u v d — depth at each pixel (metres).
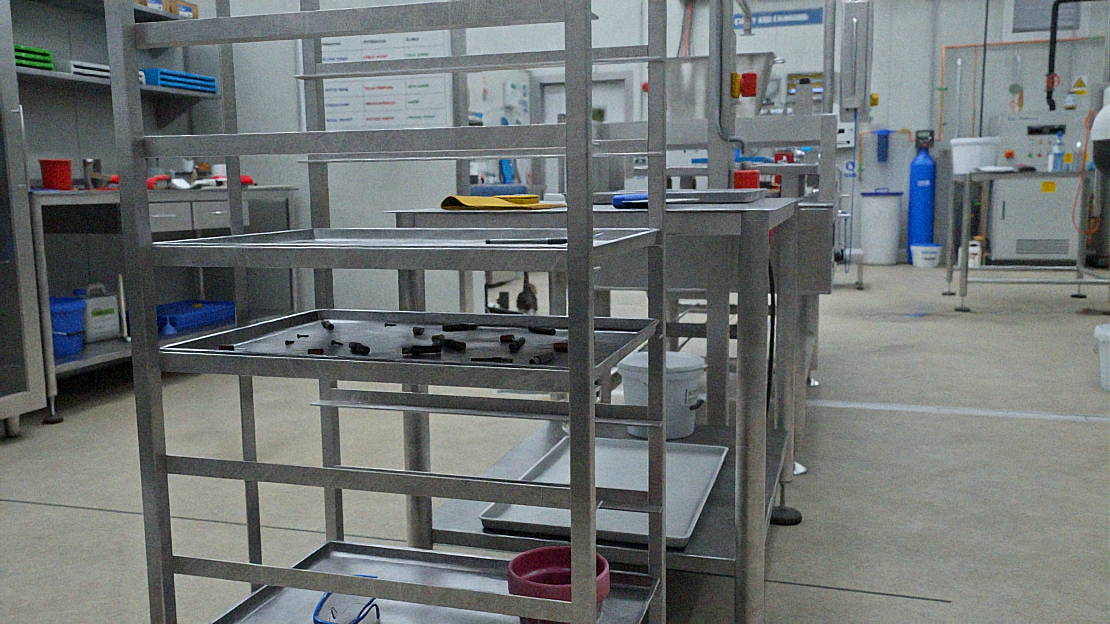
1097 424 3.481
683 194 1.970
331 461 1.688
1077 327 5.702
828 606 2.024
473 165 8.752
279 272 5.438
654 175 1.449
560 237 1.491
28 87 4.433
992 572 2.191
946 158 10.050
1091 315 6.182
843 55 4.226
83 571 2.273
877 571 2.201
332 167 5.249
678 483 2.057
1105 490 2.754
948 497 2.704
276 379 4.492
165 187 4.437
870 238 9.935
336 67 1.584
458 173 5.028
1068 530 2.447
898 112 10.130
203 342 1.347
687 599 2.064
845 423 3.533
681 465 2.187
